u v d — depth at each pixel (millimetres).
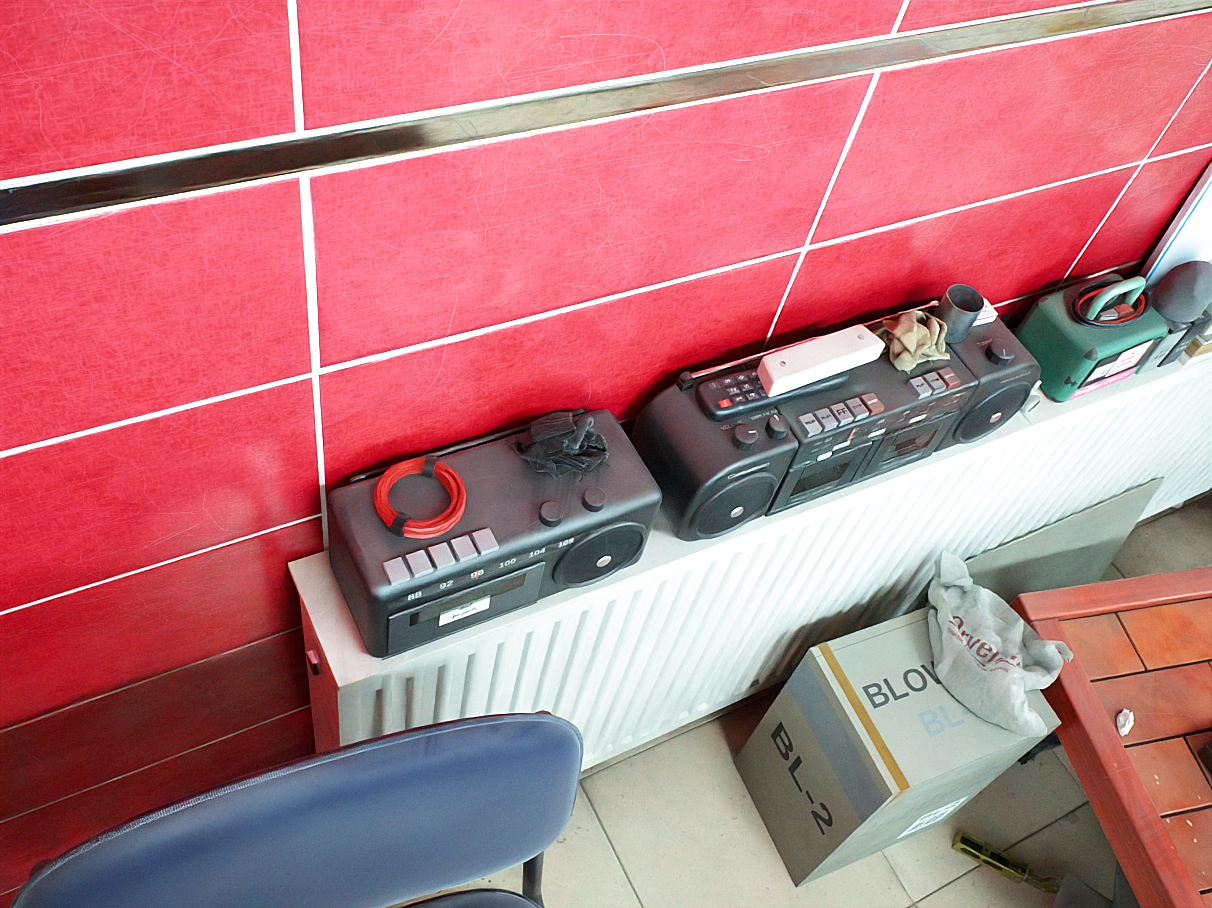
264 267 790
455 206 833
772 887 1734
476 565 987
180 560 1014
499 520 1009
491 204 849
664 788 1798
